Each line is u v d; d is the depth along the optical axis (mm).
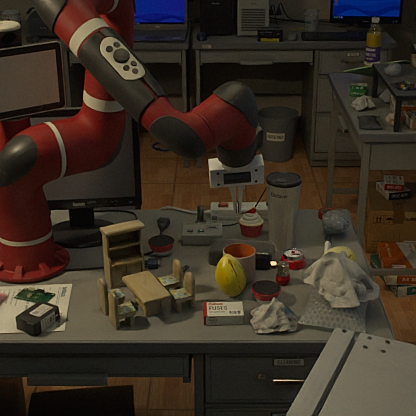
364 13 4571
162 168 4730
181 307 1832
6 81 1827
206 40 4448
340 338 1546
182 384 2816
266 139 4759
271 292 1848
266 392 1809
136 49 4393
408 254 3481
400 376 1432
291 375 1789
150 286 1825
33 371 1792
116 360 1777
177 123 1489
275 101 5248
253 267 1938
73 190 2130
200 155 1514
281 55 4422
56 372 1792
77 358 1776
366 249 3720
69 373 1791
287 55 4422
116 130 1897
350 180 4537
